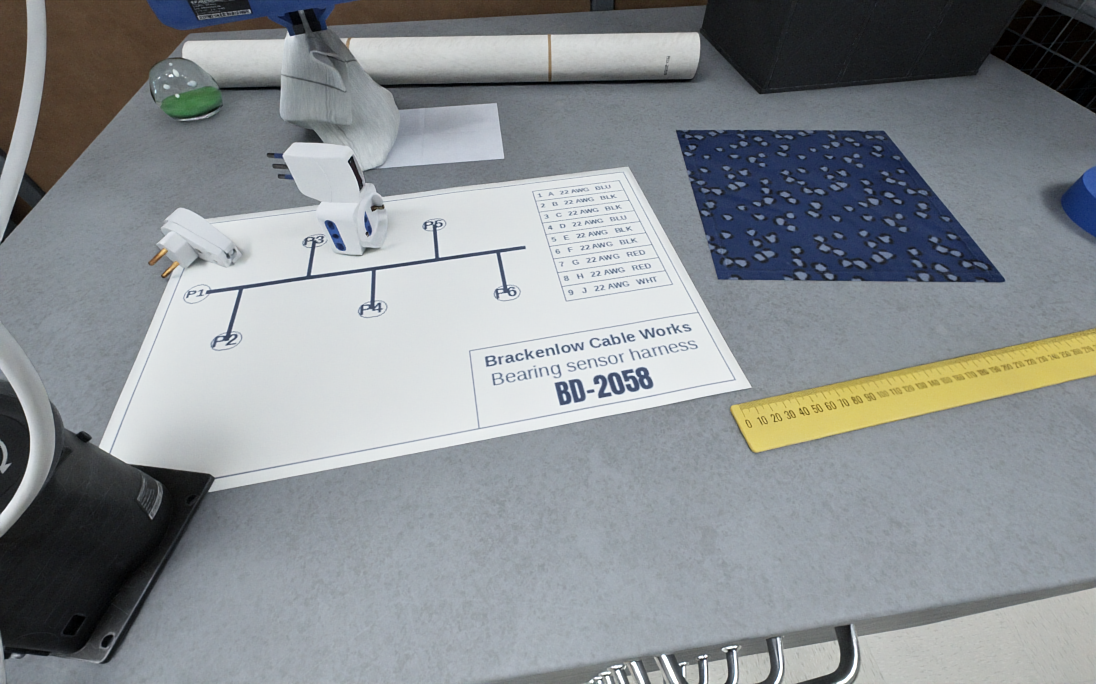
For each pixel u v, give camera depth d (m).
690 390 0.328
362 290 0.392
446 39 0.592
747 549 0.265
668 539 0.269
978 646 0.960
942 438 0.307
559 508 0.280
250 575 0.258
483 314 0.375
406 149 0.528
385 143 0.507
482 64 0.596
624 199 0.469
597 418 0.317
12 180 0.174
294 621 0.245
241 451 0.303
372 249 0.424
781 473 0.293
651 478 0.291
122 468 0.250
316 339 0.360
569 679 0.631
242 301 0.385
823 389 0.327
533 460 0.299
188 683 0.229
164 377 0.339
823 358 0.347
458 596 0.251
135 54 0.774
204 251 0.396
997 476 0.291
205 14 0.363
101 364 0.347
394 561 0.262
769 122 0.562
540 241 0.430
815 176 0.491
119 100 0.823
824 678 0.296
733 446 0.304
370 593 0.253
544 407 0.322
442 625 0.243
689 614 0.246
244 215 0.456
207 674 0.231
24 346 0.358
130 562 0.251
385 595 0.252
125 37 0.754
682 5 0.826
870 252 0.417
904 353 0.350
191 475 0.289
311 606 0.249
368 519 0.277
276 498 0.285
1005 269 0.404
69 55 0.763
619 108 0.586
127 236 0.437
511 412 0.320
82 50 0.760
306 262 0.413
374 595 0.252
